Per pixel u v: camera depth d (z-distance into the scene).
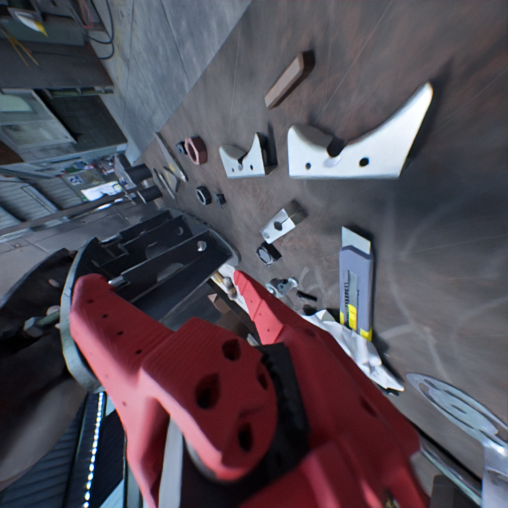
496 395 0.122
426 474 0.267
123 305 0.059
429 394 0.165
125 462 5.002
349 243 0.124
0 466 0.180
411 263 0.108
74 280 0.295
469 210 0.080
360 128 0.090
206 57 1.114
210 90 0.154
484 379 0.120
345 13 0.076
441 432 0.185
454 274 0.097
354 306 0.159
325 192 0.123
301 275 0.210
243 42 0.112
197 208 0.386
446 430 0.178
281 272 0.247
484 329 0.103
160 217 0.637
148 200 0.593
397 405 0.217
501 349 0.103
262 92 0.119
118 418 6.653
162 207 0.811
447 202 0.083
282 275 0.250
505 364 0.107
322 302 0.209
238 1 0.826
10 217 6.064
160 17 1.243
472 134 0.069
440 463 0.193
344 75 0.085
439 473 0.237
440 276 0.102
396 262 0.115
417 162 0.082
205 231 0.375
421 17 0.065
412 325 0.134
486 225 0.079
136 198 1.002
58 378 0.263
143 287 0.327
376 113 0.083
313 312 0.242
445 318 0.114
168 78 1.546
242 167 0.151
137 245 0.458
